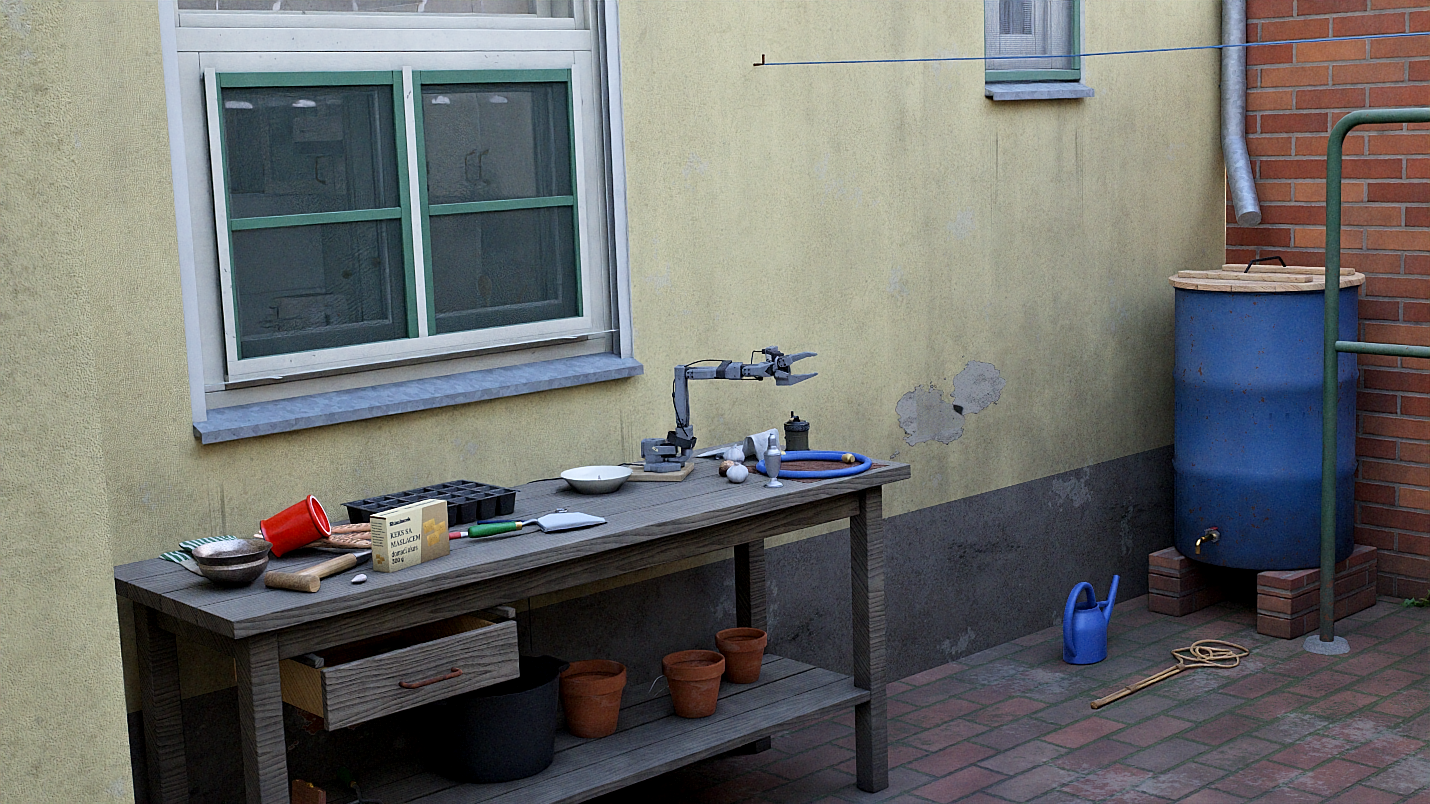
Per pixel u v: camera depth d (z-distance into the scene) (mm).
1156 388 6132
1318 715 4917
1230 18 6110
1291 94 6076
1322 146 6018
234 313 3840
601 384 4490
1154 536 6204
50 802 1384
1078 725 4909
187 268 3728
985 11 5432
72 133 1349
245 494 3856
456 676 3495
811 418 5008
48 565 1367
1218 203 6287
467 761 3896
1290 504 5632
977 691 5228
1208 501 5745
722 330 4751
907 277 5225
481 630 3574
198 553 3443
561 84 4411
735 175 4733
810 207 4931
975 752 4732
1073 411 5825
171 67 3666
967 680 5332
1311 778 4464
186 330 3739
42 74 1330
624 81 4454
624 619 4610
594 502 4074
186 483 3762
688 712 4274
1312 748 4669
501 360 4339
